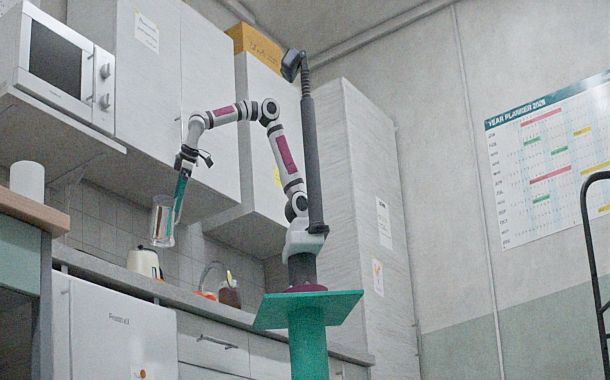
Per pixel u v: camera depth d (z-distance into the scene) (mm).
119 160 3095
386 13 4769
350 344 3861
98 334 2246
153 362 2427
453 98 4519
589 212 3943
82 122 2711
